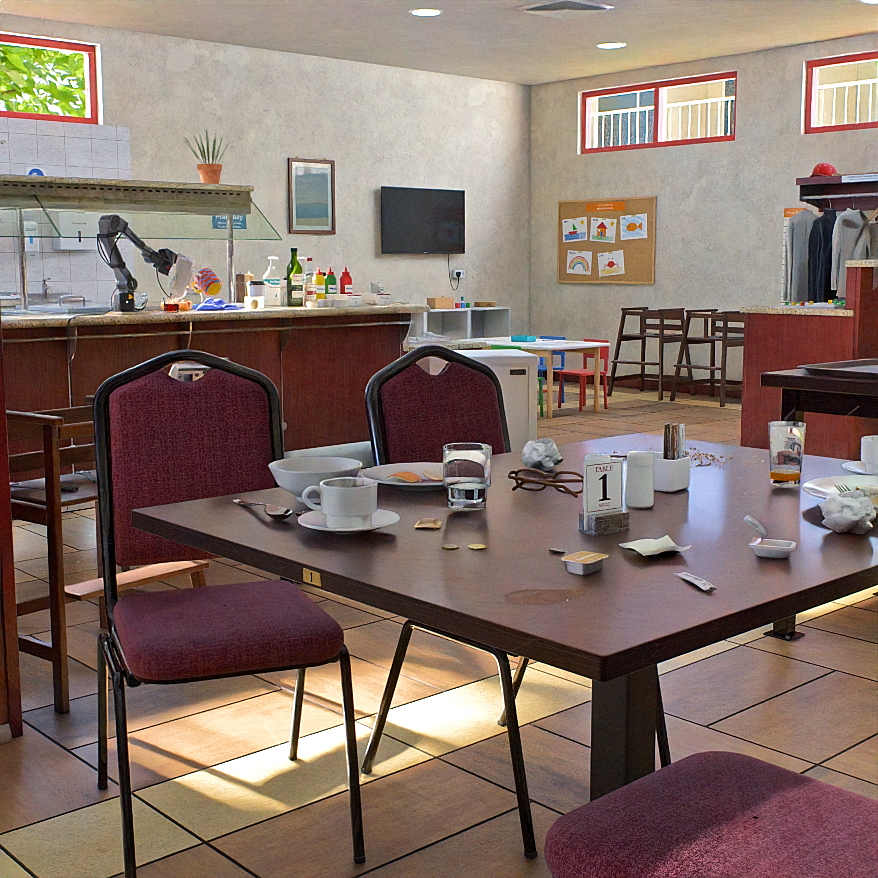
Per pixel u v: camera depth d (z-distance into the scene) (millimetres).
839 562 1526
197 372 4118
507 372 6492
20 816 2484
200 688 3228
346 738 2298
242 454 2581
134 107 8762
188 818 2473
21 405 5233
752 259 9816
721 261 10038
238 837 2391
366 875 2242
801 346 5866
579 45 9324
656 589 1403
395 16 8204
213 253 9323
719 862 1324
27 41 8268
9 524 2830
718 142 9950
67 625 3793
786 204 9539
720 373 10150
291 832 2411
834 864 1317
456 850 2336
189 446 2542
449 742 2861
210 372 2585
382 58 9895
